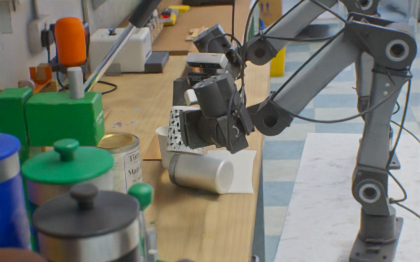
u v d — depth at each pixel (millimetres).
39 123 1357
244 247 1508
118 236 815
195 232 1577
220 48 1799
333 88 5563
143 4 1342
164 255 1494
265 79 2585
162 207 1695
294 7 1744
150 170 1894
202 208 1680
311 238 1524
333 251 1472
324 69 1376
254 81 2570
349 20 1348
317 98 5363
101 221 816
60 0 2725
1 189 1028
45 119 1354
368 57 1802
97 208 841
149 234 1090
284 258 1456
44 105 1345
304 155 1931
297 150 4470
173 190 1776
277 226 3592
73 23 2165
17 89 1391
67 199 872
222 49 1802
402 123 1376
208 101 1434
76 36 2174
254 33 3998
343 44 1355
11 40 2254
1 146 1042
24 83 1985
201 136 1537
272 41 1788
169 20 3419
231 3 3831
